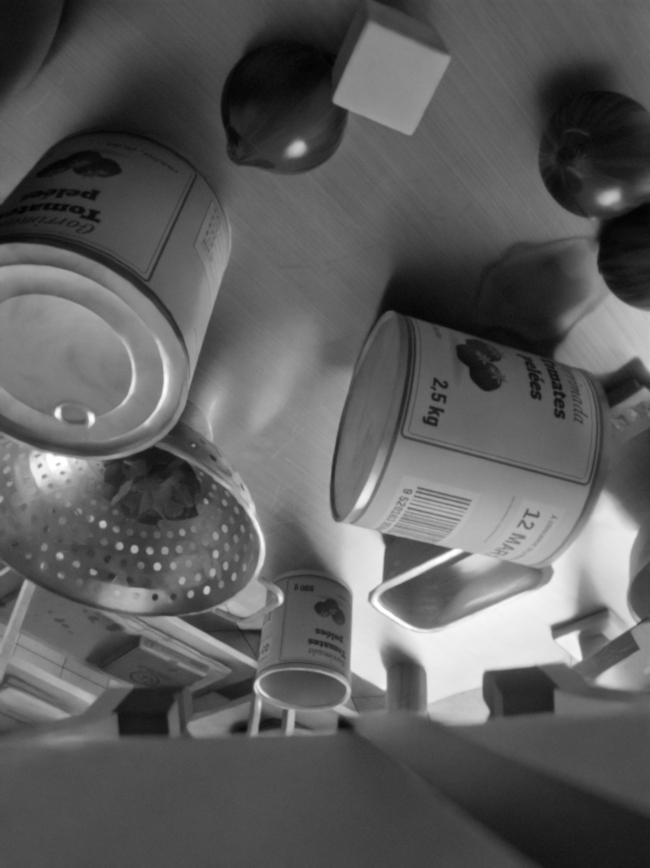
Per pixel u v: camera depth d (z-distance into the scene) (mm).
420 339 463
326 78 374
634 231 426
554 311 532
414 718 71
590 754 63
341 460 557
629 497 672
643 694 98
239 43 410
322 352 572
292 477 677
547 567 647
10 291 362
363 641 881
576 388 480
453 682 948
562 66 408
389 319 514
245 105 372
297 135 377
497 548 490
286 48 373
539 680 112
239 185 476
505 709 107
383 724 69
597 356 559
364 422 511
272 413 621
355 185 472
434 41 333
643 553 621
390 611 713
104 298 363
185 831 54
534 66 409
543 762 62
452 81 420
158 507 556
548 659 895
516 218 481
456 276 517
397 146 451
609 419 472
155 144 446
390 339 497
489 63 410
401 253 506
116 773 65
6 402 418
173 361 390
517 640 864
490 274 514
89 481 643
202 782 63
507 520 465
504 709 107
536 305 529
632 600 671
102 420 424
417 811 55
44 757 69
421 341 461
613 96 381
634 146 373
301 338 563
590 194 393
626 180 381
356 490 483
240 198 483
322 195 478
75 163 407
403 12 393
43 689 1904
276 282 529
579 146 379
